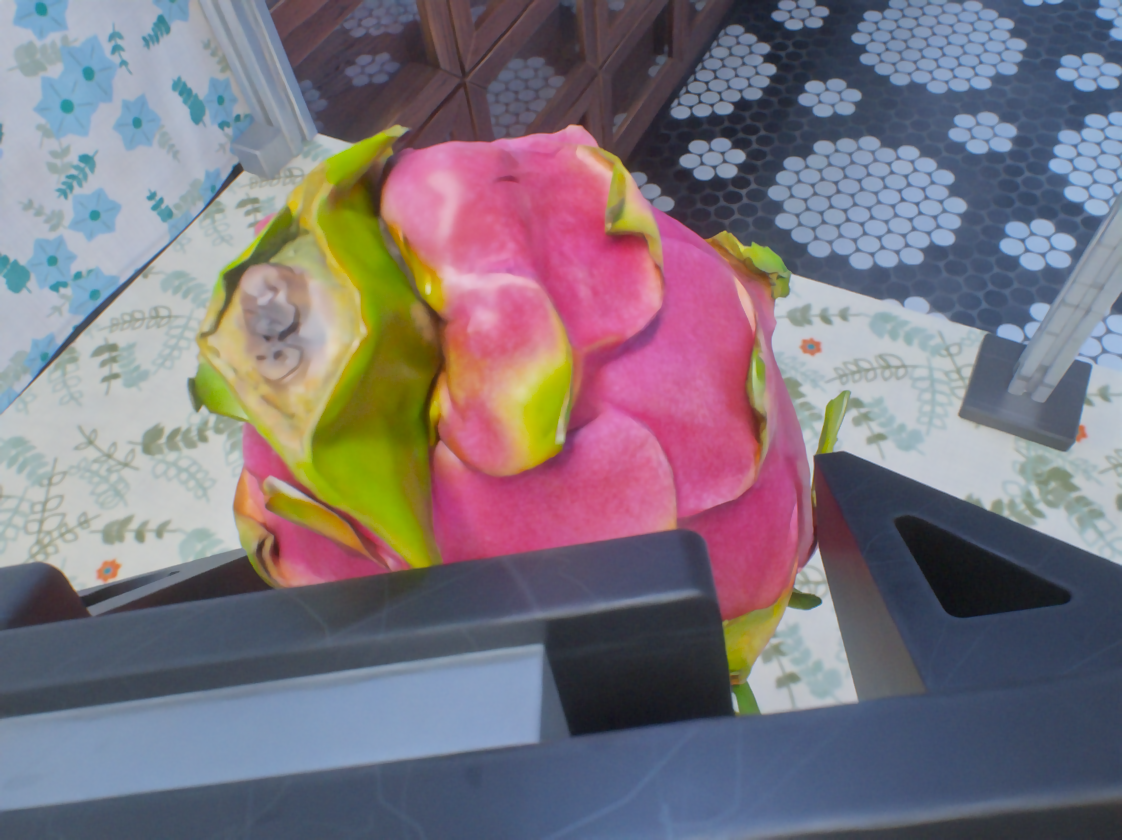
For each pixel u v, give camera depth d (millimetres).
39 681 59
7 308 524
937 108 1765
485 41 1024
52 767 55
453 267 67
